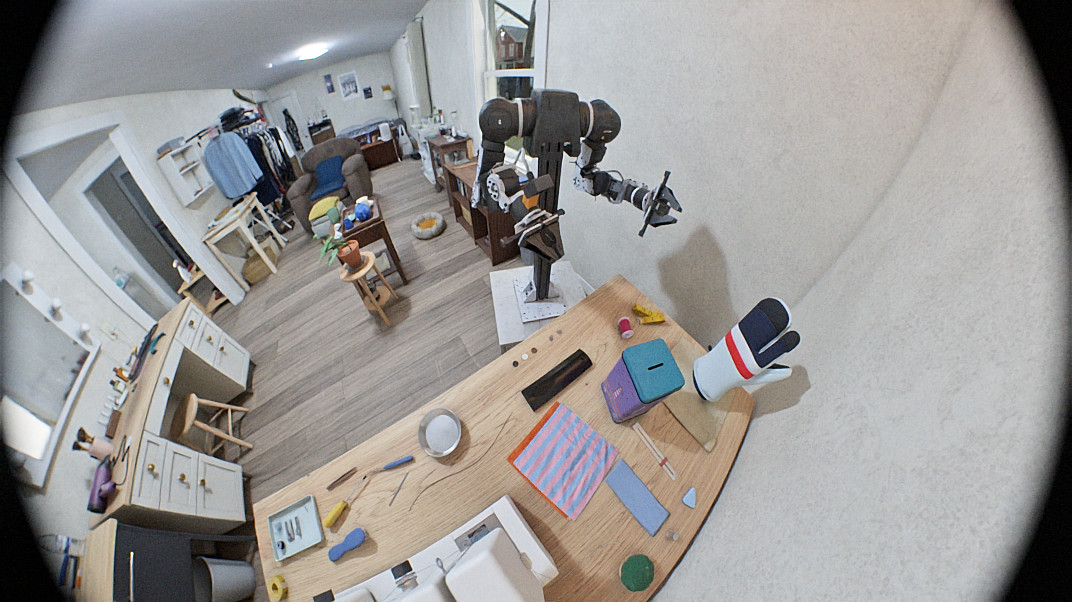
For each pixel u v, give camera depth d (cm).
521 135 53.1
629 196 59.2
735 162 60.0
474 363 132.8
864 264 25.8
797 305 55.4
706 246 83.7
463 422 45.2
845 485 10.6
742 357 36.4
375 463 37.1
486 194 52.3
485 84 169.2
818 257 45.7
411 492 34.7
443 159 212.7
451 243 206.4
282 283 166.9
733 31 37.6
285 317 141.4
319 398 106.3
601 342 59.5
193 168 82.1
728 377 39.7
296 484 29.5
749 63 39.7
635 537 30.7
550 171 62.1
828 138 30.9
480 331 147.5
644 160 91.2
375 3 126.2
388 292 143.1
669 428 44.4
